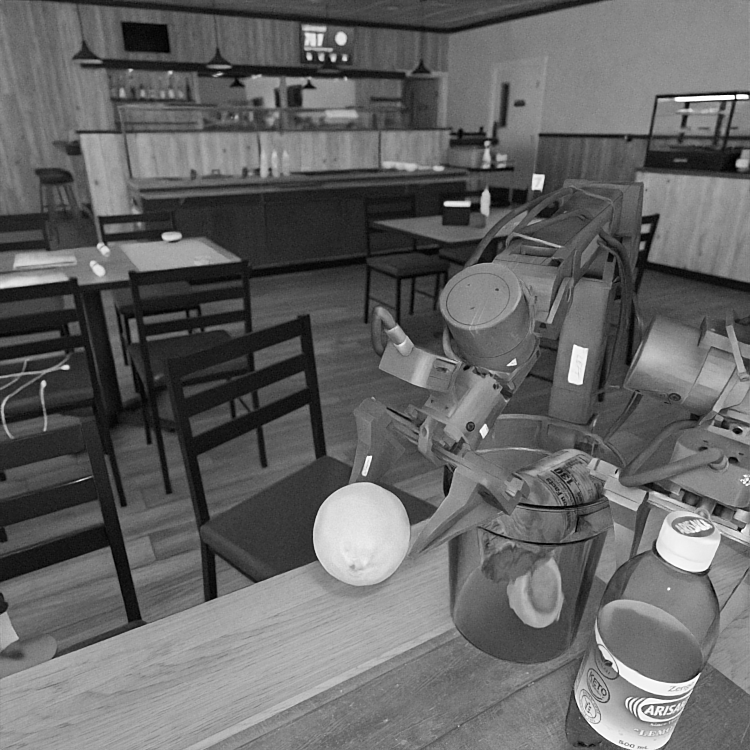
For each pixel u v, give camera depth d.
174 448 2.490
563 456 0.585
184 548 1.900
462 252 3.971
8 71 7.756
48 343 1.806
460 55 10.512
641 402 2.881
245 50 9.078
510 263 0.511
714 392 0.413
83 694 0.581
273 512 1.309
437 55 10.682
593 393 0.759
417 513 1.303
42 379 2.005
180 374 1.180
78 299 1.791
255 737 0.538
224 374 2.178
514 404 2.867
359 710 0.562
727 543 1.910
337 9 8.838
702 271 5.007
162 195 4.343
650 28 7.364
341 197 5.343
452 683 0.589
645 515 0.463
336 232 5.418
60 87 8.093
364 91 10.104
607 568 0.742
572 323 0.739
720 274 4.878
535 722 0.550
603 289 0.707
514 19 9.231
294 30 9.326
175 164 5.215
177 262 2.398
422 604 0.687
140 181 4.757
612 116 8.083
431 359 0.408
